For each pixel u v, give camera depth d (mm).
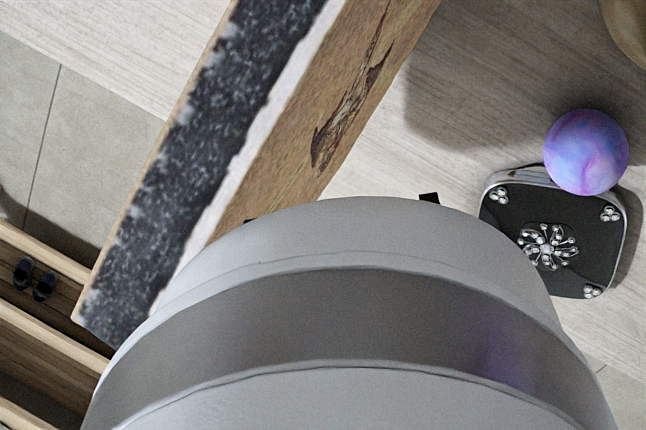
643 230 391
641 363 450
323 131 263
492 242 145
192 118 204
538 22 339
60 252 1949
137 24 400
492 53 355
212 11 383
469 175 402
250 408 80
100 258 219
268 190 241
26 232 1940
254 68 198
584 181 340
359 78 265
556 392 91
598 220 383
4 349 1808
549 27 339
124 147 1657
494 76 362
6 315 1709
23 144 1742
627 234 396
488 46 354
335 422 76
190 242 211
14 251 1857
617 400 1722
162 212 211
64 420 1897
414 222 142
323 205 151
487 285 106
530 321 103
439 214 147
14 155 1774
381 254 105
